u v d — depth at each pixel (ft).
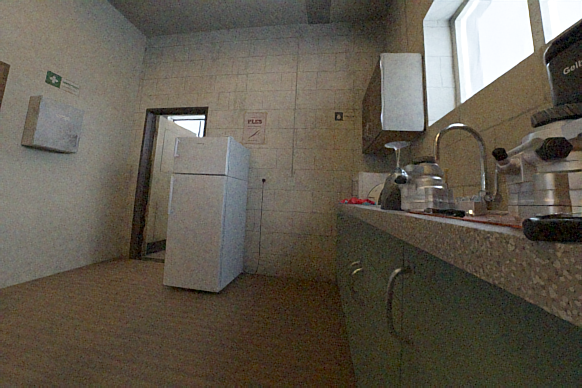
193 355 3.630
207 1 7.880
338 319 5.075
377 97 5.447
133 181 9.030
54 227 6.541
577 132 0.536
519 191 0.676
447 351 0.834
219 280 6.024
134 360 3.398
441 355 0.873
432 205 1.244
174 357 3.546
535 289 0.378
